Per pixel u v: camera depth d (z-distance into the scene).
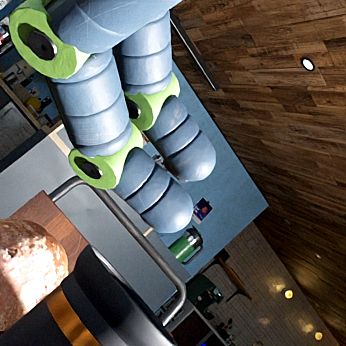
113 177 0.115
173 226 0.123
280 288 7.748
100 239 2.918
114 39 0.085
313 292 7.372
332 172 3.955
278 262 7.626
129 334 0.120
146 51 0.108
